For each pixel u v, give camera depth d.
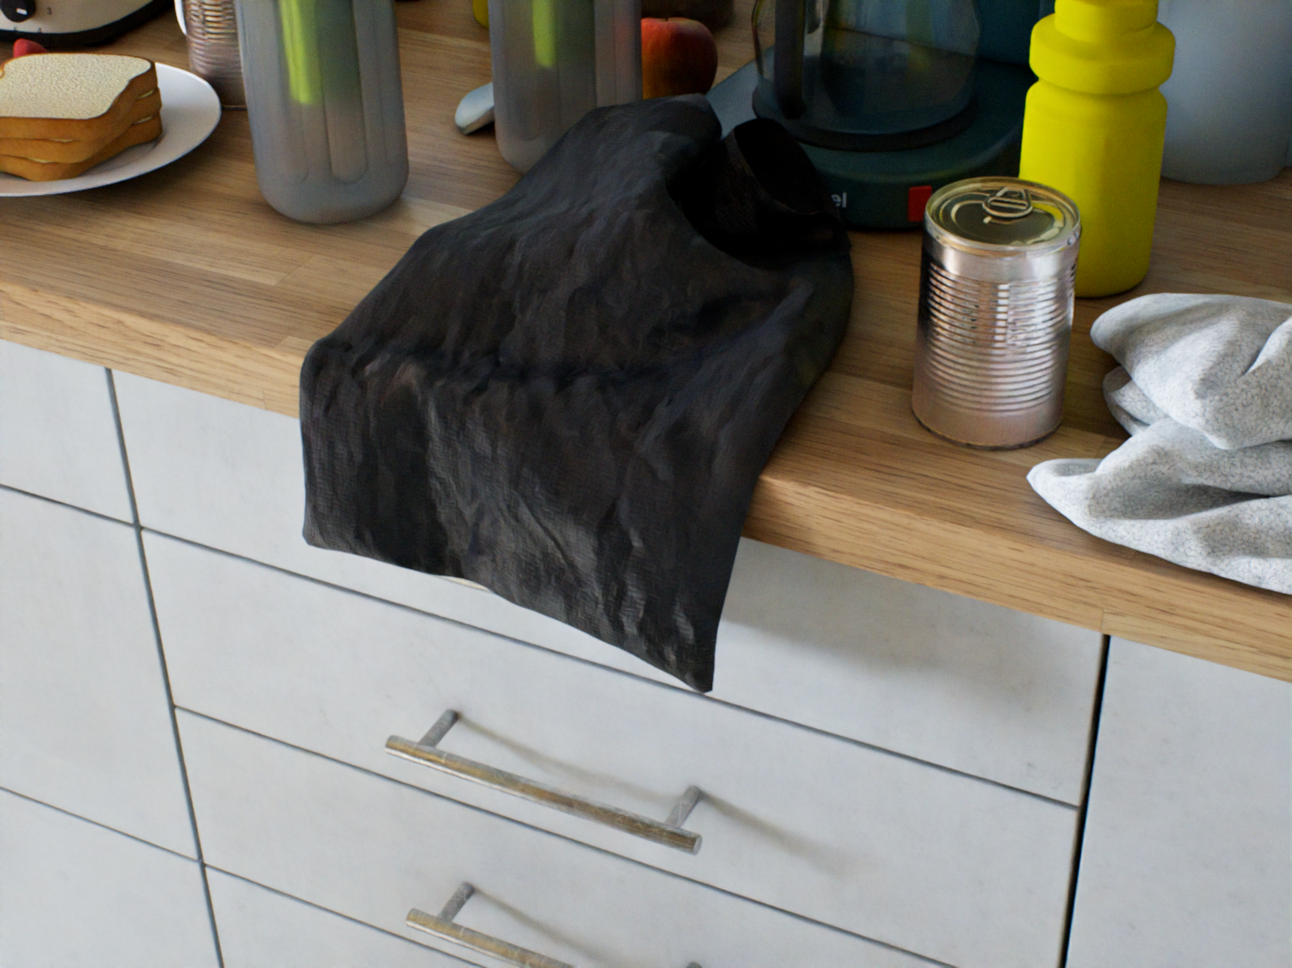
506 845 1.303
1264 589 0.925
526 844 1.293
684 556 1.018
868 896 1.182
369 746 1.313
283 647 1.300
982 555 0.973
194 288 1.170
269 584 1.275
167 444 1.250
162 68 1.379
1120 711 1.035
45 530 1.347
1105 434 1.031
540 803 1.199
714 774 1.187
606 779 1.229
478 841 1.313
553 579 1.061
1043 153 1.106
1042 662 1.041
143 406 1.242
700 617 1.025
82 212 1.251
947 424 1.022
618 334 1.090
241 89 1.359
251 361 1.123
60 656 1.412
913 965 1.195
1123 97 1.076
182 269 1.189
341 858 1.387
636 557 1.026
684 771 1.196
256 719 1.350
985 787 1.100
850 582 1.069
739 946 1.254
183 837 1.458
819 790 1.156
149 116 1.312
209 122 1.308
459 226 1.147
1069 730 1.055
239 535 1.264
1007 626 1.039
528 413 1.051
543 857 1.292
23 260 1.202
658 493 1.020
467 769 1.215
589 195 1.123
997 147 1.211
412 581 1.216
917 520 0.979
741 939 1.250
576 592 1.052
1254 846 1.041
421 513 1.107
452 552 1.119
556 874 1.295
